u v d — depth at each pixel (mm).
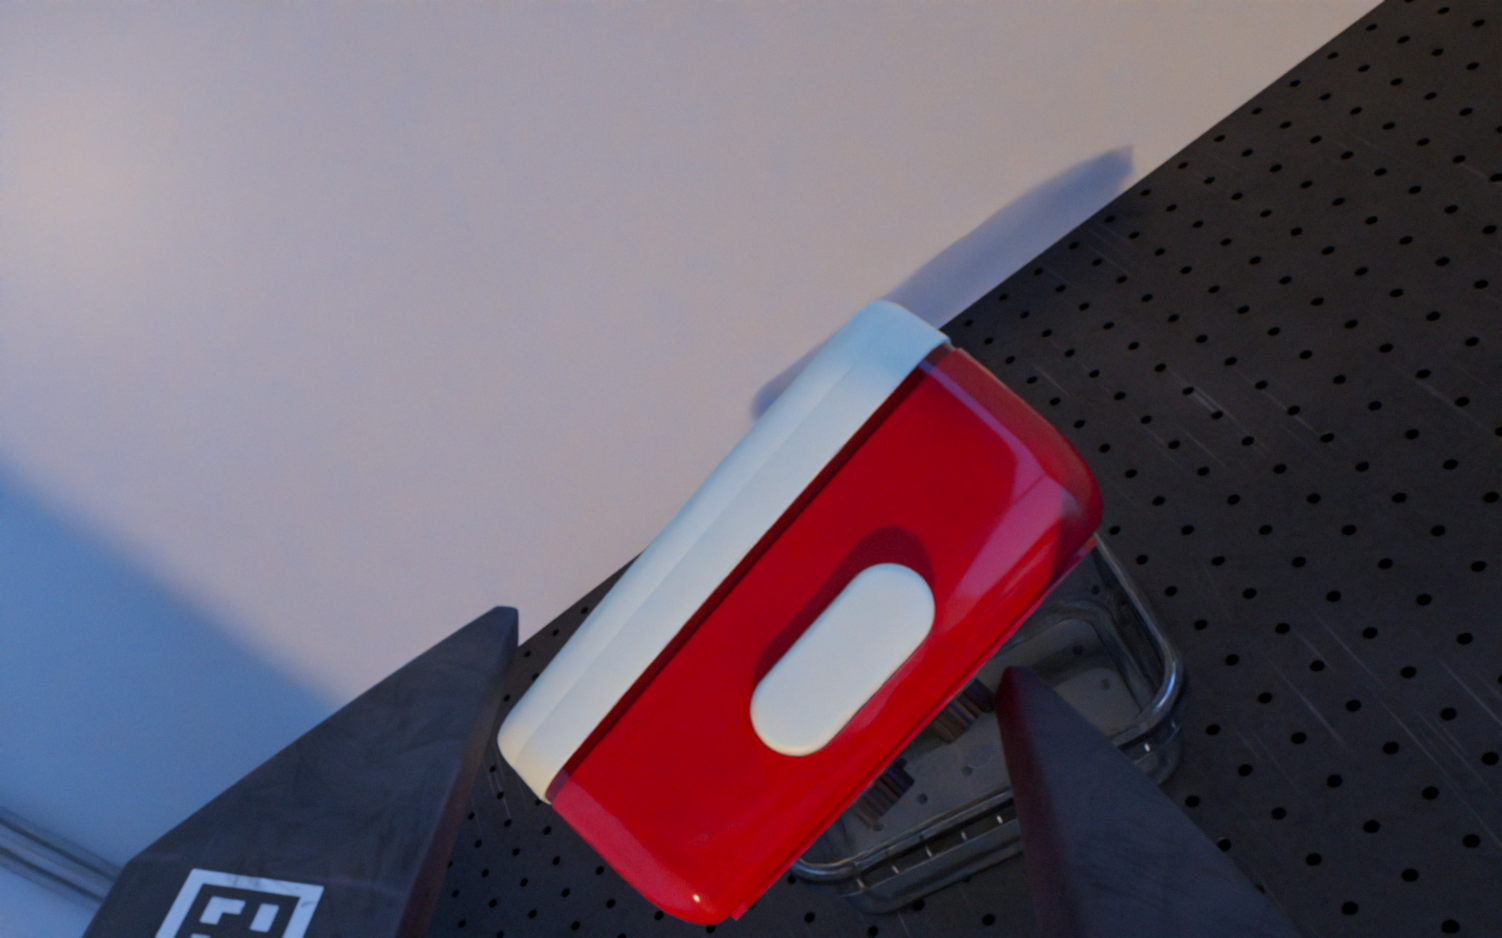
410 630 778
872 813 196
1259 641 436
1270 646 432
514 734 195
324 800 160
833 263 596
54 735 811
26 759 825
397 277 585
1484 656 367
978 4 487
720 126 533
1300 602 428
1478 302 405
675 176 553
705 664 177
